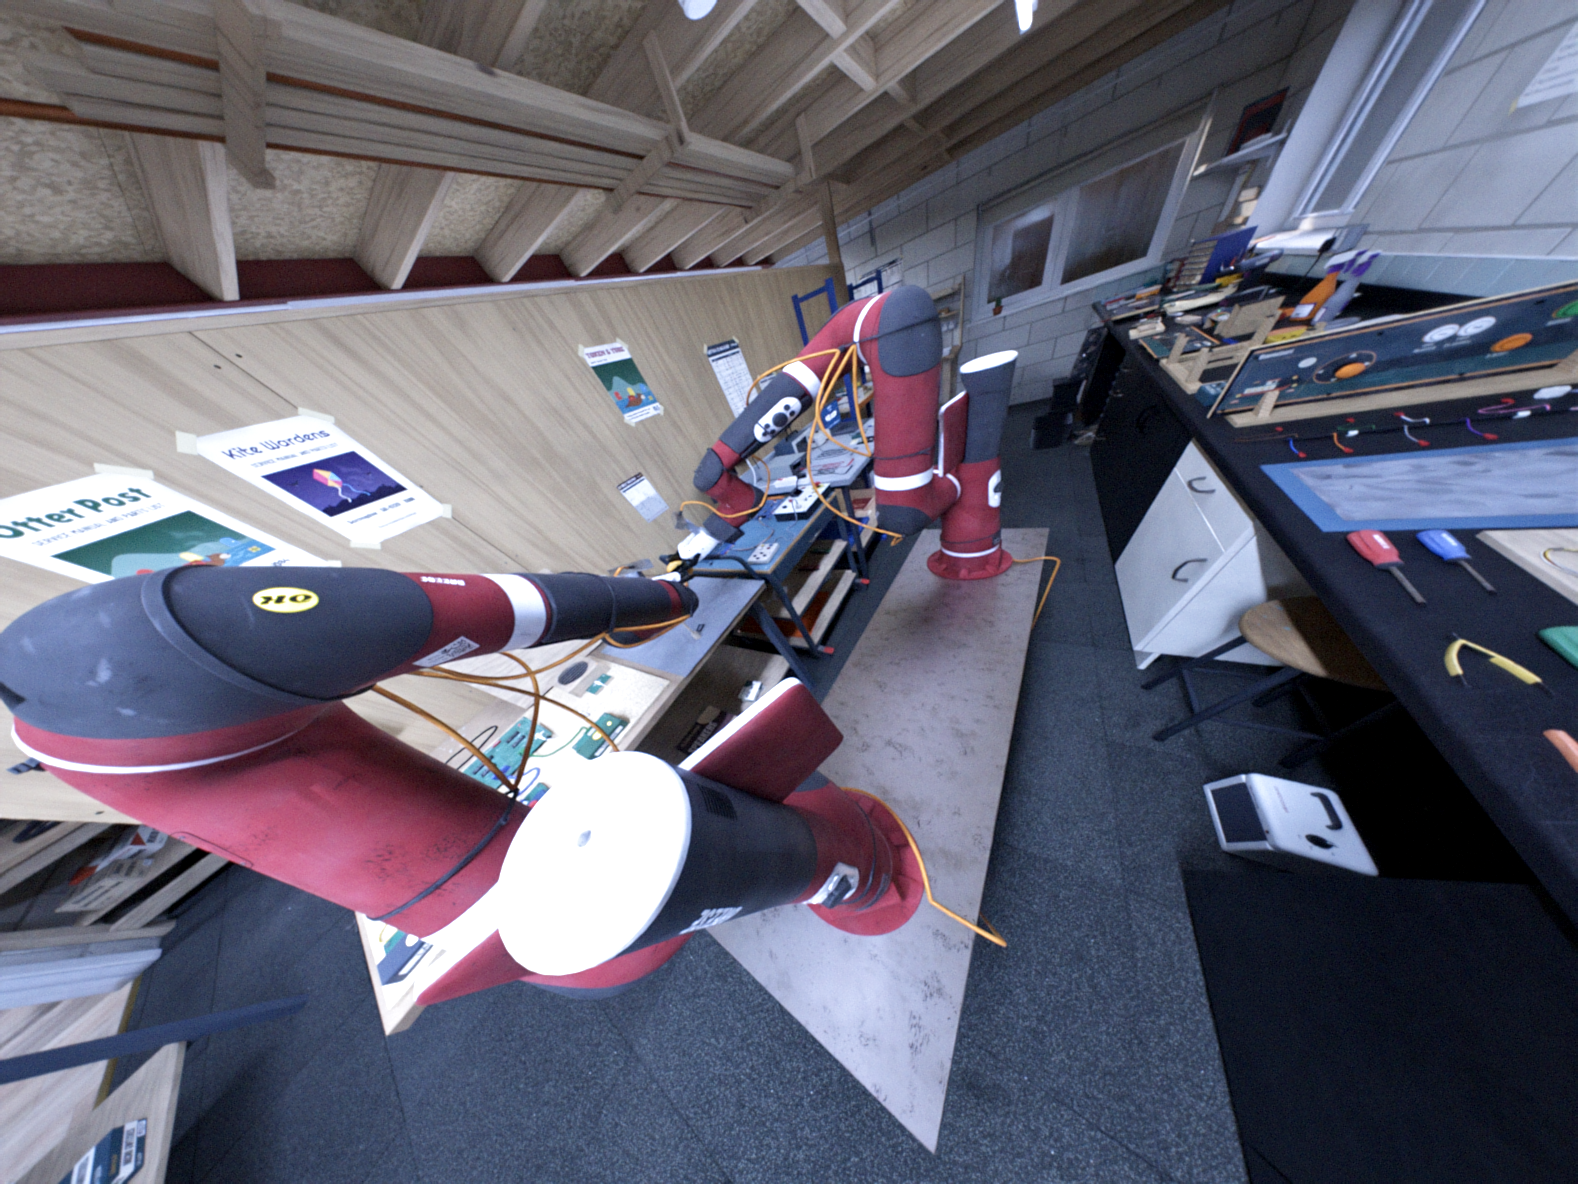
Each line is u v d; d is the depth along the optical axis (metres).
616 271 2.320
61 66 0.507
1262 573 0.805
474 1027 1.030
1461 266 0.996
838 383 2.645
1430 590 0.470
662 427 1.368
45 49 0.629
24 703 0.130
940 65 1.605
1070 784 1.040
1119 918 0.813
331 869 0.221
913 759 0.603
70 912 1.612
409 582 0.206
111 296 1.061
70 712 0.133
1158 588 1.074
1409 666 0.414
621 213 1.744
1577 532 0.460
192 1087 1.136
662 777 0.141
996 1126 0.663
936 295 3.240
